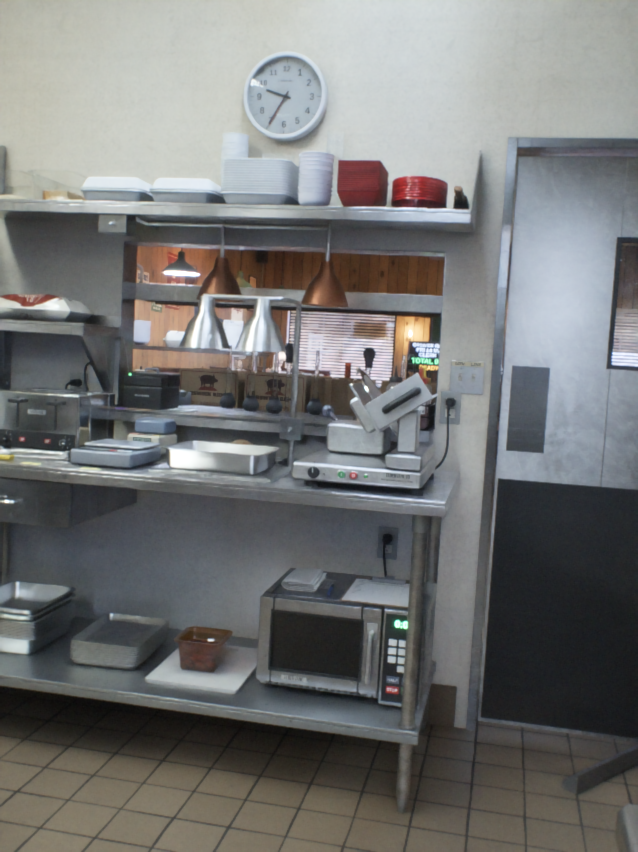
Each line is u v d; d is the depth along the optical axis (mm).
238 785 2719
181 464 2737
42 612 3025
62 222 3438
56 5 3388
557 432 3156
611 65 2998
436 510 2469
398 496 2519
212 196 2937
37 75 3422
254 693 2791
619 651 3156
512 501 3201
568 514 3163
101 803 2567
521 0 3044
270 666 2790
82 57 3380
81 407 2955
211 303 2799
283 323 13334
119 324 3410
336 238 3224
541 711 3225
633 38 2979
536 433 3170
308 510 3308
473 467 3174
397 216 2774
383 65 3152
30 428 2980
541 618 3205
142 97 3341
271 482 2648
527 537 3198
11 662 2938
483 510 3165
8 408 2992
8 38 3437
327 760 2921
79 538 3505
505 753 3050
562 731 3217
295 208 2839
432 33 3111
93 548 3495
